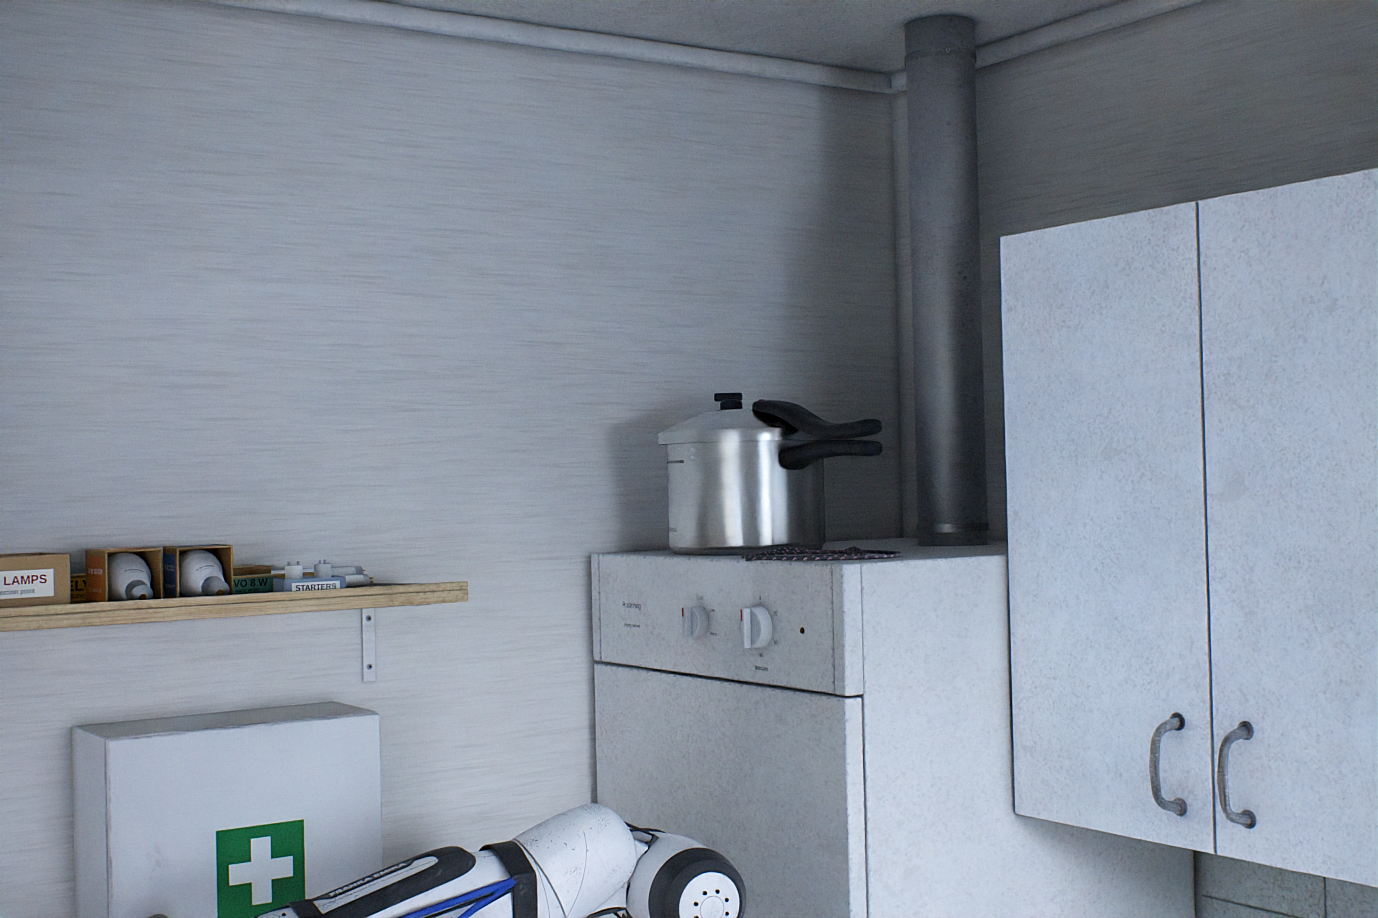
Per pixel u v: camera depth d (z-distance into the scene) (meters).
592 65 2.589
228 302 2.274
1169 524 1.987
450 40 2.461
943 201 2.507
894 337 2.901
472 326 2.469
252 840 2.116
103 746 2.037
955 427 2.501
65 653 2.149
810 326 2.804
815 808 2.111
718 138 2.713
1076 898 2.263
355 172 2.376
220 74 2.275
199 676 2.240
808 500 2.396
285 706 2.294
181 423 2.236
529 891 1.763
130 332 2.203
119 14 2.205
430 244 2.436
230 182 2.279
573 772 2.542
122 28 2.206
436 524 2.430
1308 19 2.237
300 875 2.149
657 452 2.636
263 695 2.287
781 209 2.777
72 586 2.111
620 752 2.483
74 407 2.162
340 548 2.351
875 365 2.877
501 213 2.499
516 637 2.495
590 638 2.563
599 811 1.835
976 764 2.172
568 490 2.549
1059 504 2.128
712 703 2.290
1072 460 2.110
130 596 1.997
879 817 2.084
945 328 2.504
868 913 2.075
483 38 2.477
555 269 2.546
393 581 2.393
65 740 2.146
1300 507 1.841
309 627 2.324
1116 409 2.051
